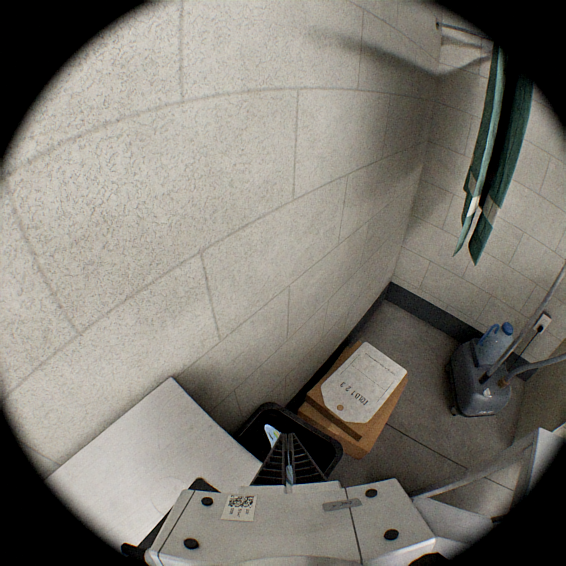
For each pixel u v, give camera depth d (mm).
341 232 737
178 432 337
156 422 343
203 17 188
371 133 618
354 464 1025
